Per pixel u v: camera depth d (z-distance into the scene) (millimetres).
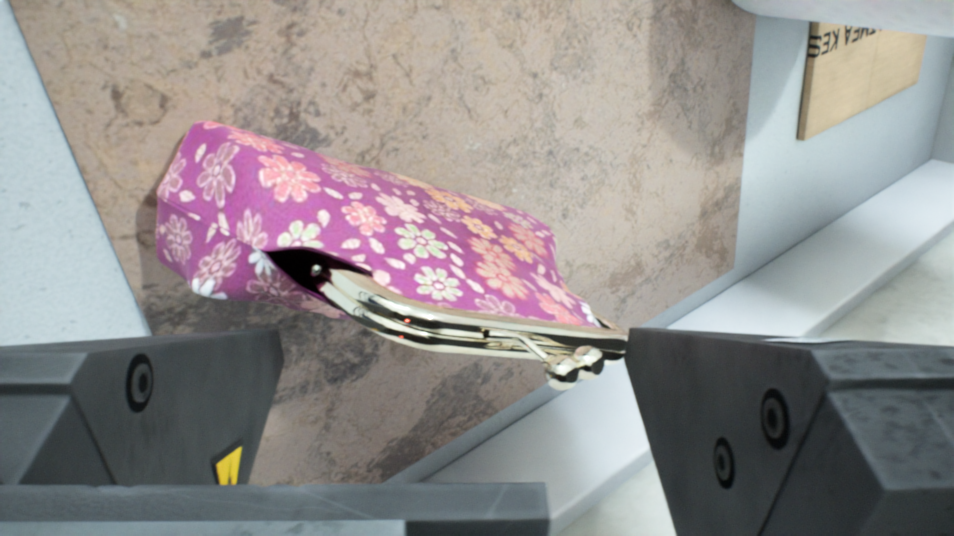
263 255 148
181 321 194
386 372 247
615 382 319
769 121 343
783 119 350
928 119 460
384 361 245
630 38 261
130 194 174
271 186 153
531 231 216
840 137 394
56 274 172
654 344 151
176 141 176
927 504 72
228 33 174
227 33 174
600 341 167
